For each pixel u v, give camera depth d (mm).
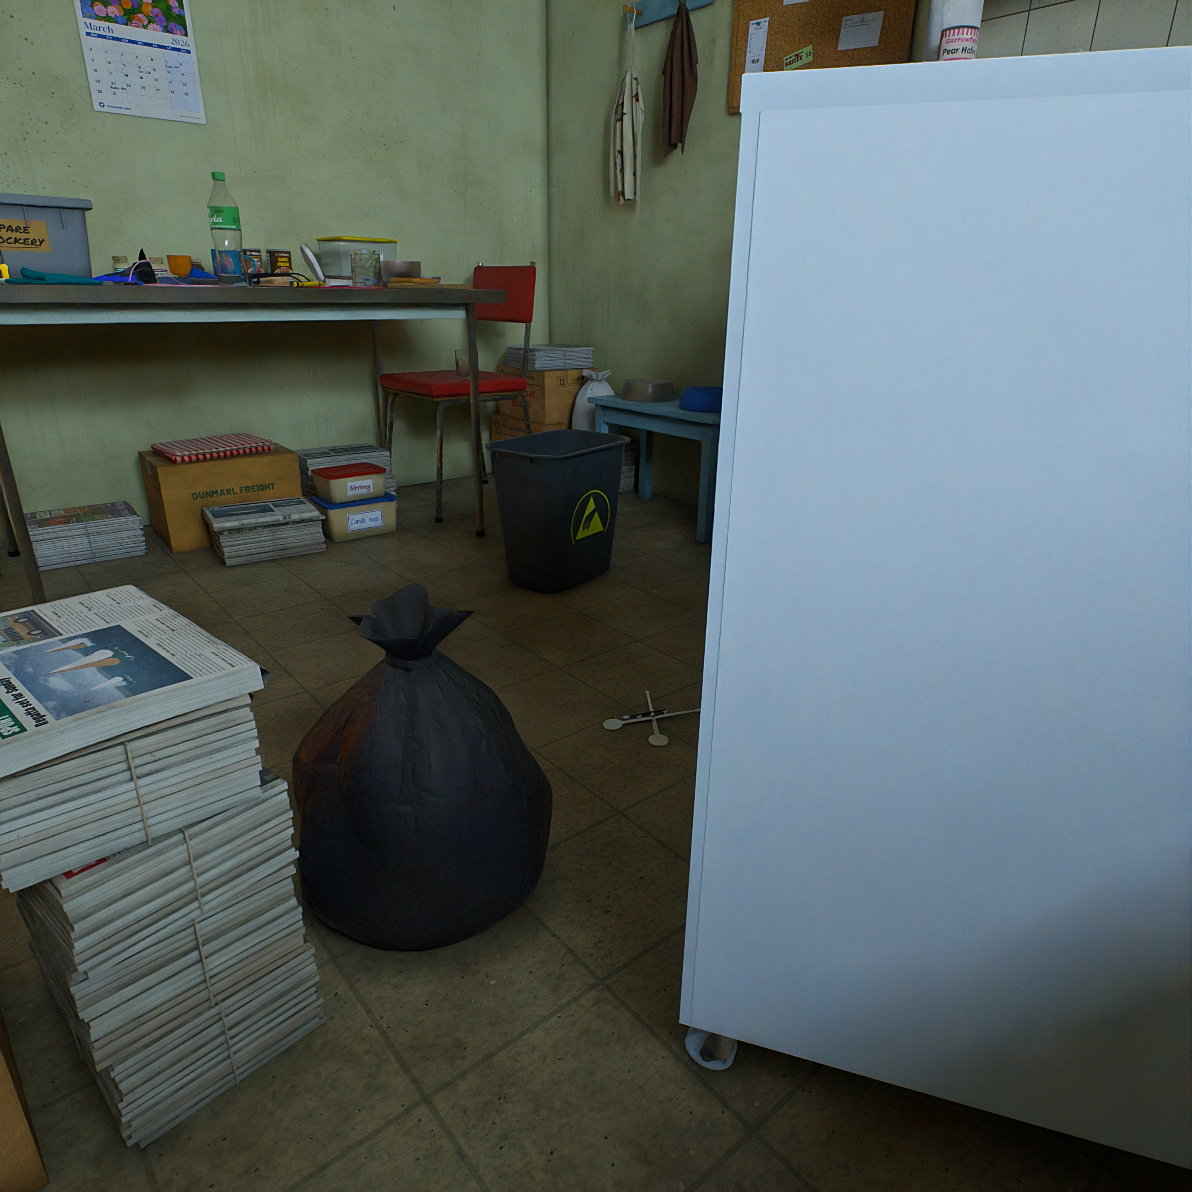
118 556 2329
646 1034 870
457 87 2896
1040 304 489
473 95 2942
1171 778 561
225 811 713
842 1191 721
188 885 697
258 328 2702
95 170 2301
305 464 2629
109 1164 734
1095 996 638
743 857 699
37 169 2219
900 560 568
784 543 590
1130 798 575
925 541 558
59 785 611
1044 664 562
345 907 927
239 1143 754
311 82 2590
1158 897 594
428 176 2922
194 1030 760
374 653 1757
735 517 595
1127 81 440
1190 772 556
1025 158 466
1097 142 453
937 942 667
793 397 553
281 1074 820
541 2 3005
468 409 3309
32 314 1688
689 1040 828
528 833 994
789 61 2297
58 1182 719
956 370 516
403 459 3186
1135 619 533
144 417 2562
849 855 665
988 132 467
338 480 2448
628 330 3070
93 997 679
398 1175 729
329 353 2879
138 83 2303
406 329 3038
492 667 1701
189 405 2635
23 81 2148
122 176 2345
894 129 481
